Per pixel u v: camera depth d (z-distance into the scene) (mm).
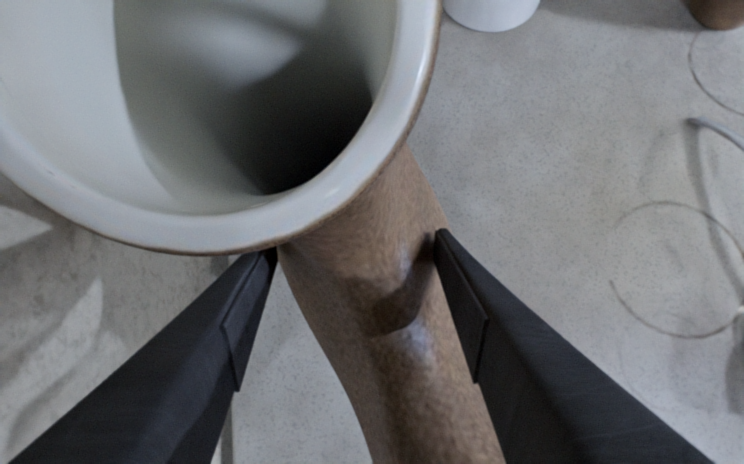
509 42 392
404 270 119
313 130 154
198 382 70
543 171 355
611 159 355
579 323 319
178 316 83
